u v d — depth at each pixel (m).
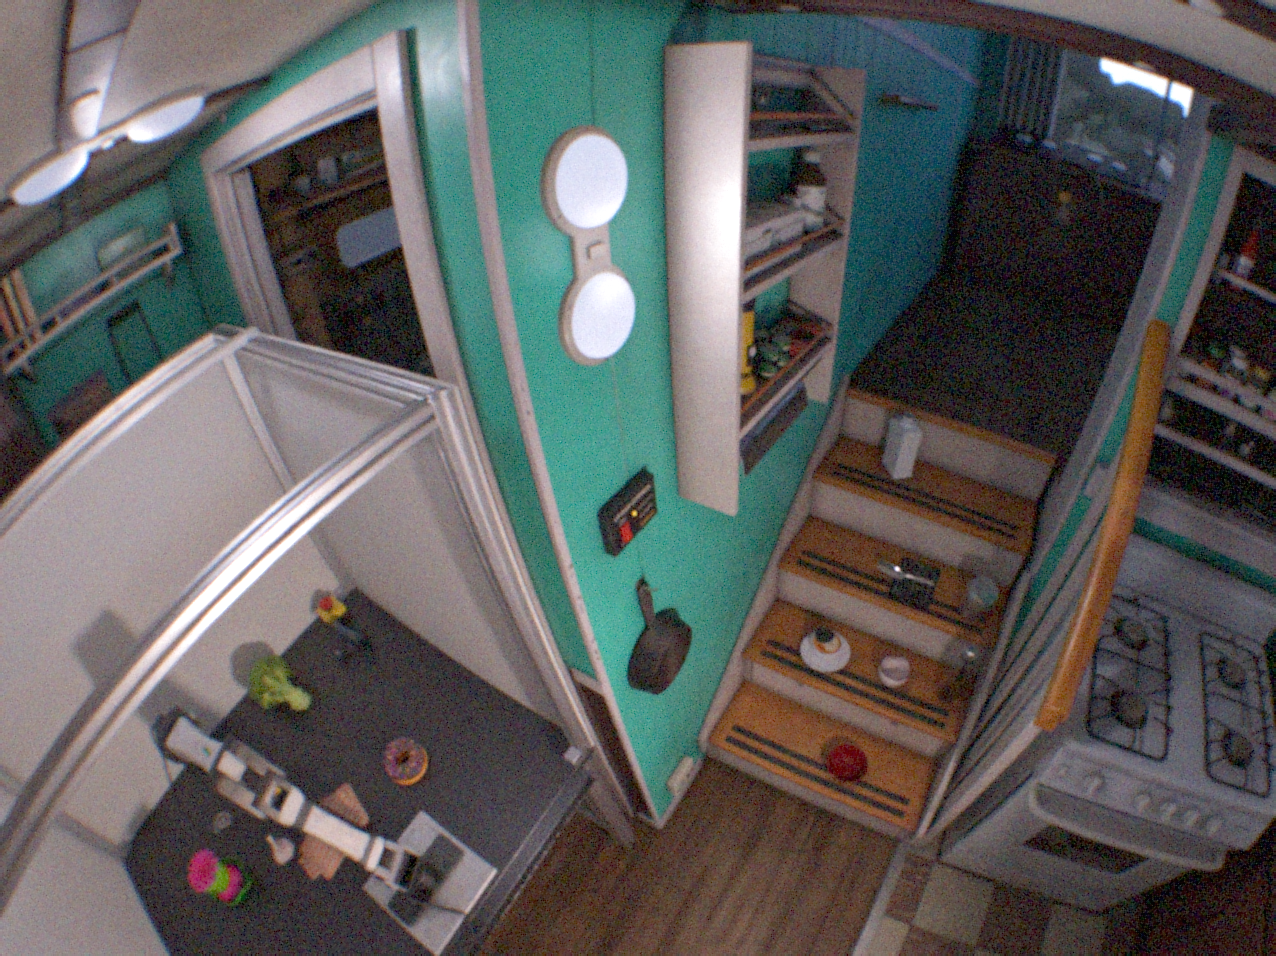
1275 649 1.211
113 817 0.633
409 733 1.065
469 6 0.279
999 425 1.676
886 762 1.668
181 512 0.799
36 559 0.454
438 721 1.096
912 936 1.428
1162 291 0.890
